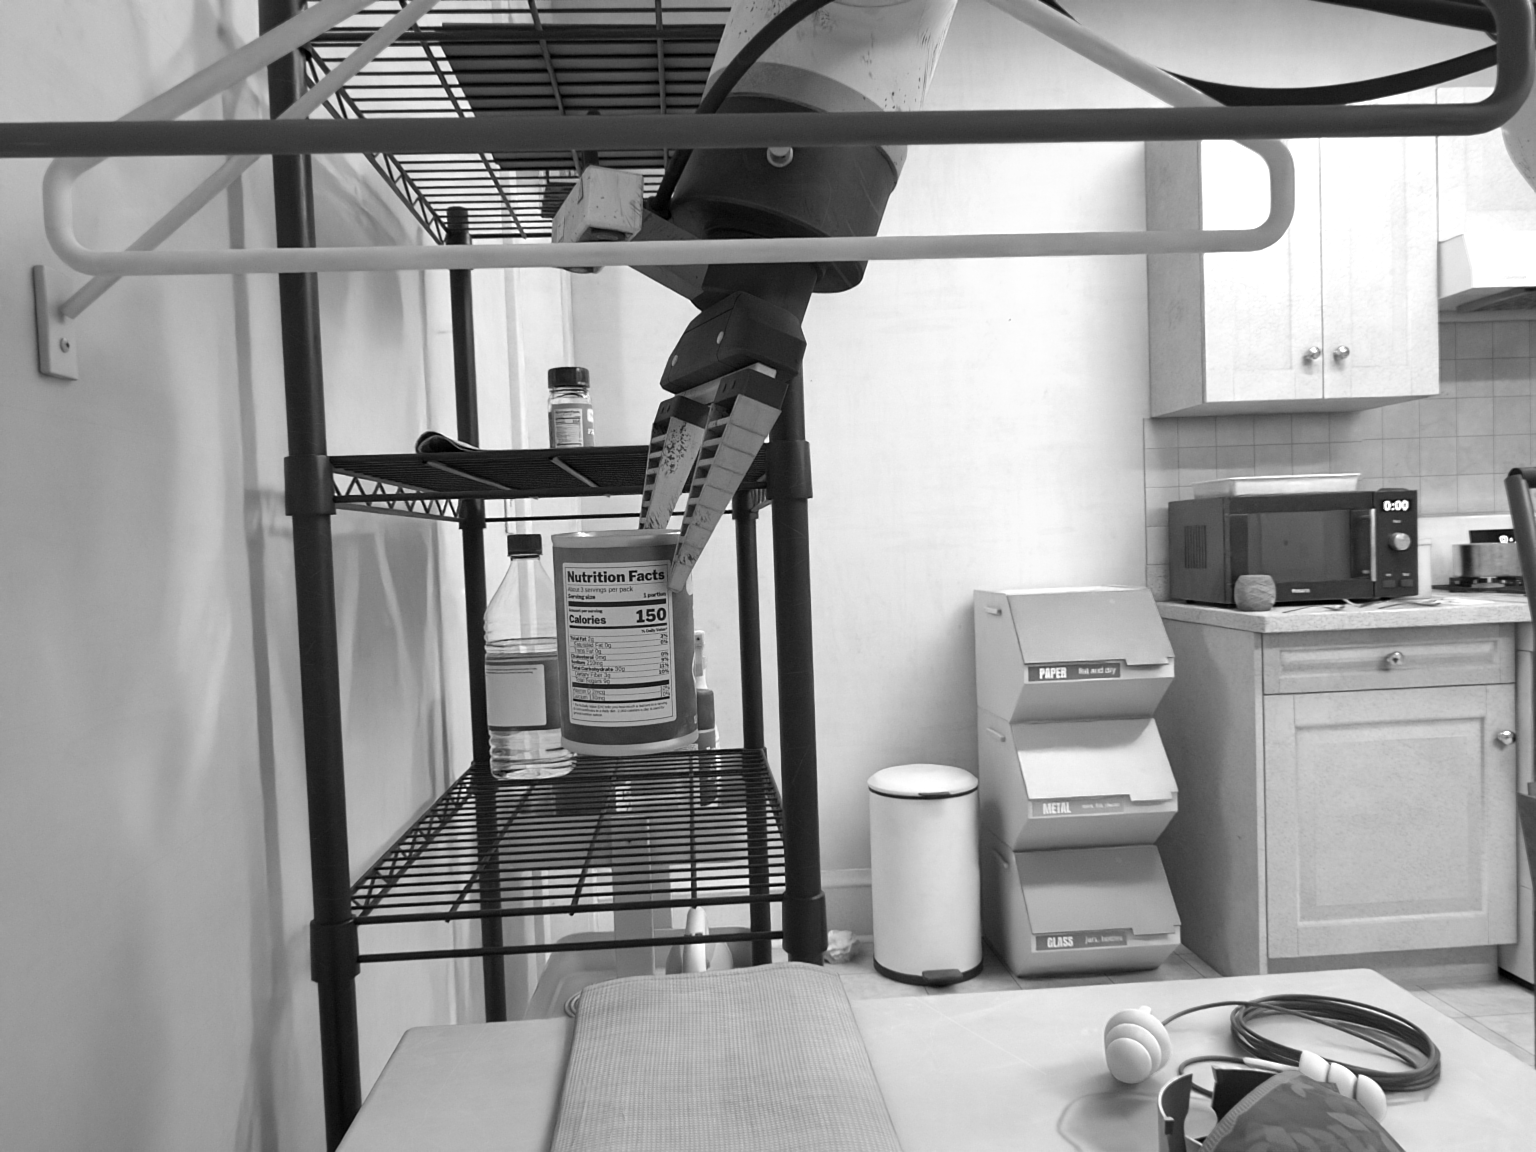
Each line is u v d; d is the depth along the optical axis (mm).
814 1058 534
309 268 369
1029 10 379
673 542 512
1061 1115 491
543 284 2871
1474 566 2874
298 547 750
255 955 740
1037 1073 532
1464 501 3138
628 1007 599
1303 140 2741
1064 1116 491
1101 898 2682
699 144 267
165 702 628
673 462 572
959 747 3085
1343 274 2760
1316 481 2743
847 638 3055
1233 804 2648
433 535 1313
